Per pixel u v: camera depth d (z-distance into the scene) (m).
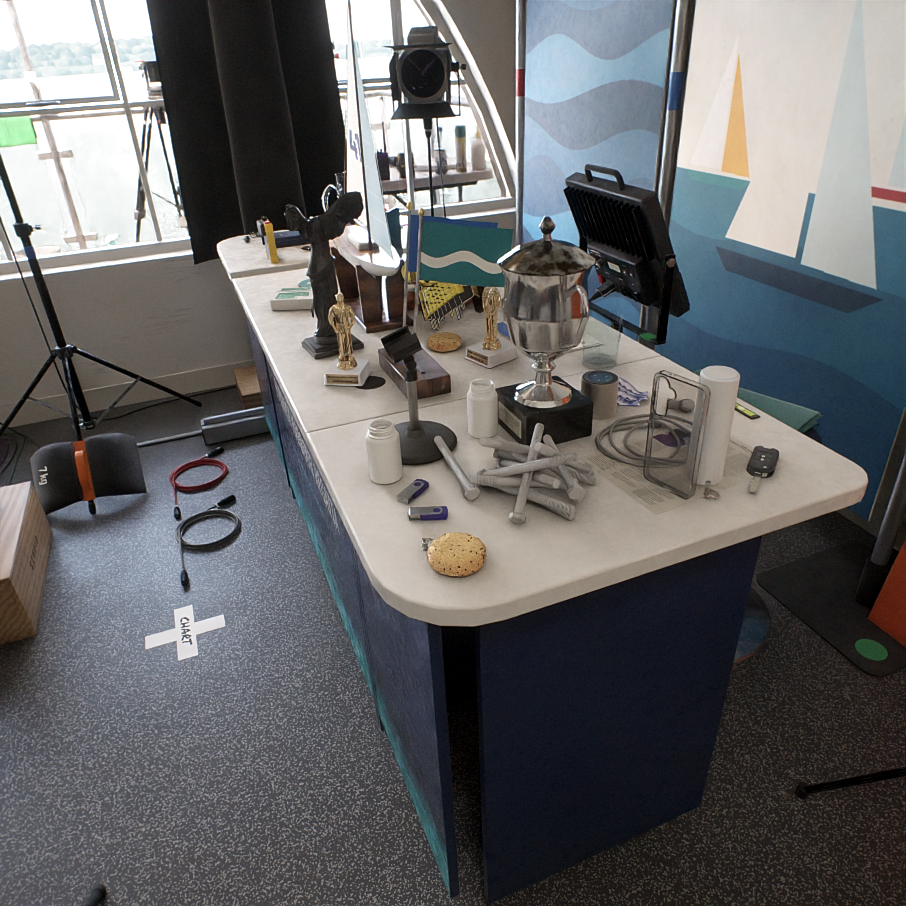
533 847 1.144
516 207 3.081
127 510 2.331
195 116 2.588
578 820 1.159
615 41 2.229
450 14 2.830
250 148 2.530
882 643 1.681
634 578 0.921
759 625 1.738
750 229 1.881
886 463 1.648
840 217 1.620
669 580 0.951
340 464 1.046
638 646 0.995
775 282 1.841
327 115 2.724
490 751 0.976
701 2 1.865
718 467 0.937
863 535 2.052
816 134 1.631
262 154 2.546
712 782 1.395
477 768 1.445
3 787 1.449
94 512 2.310
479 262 1.178
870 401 1.652
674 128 2.068
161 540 2.177
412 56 2.405
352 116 1.463
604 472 0.996
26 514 2.001
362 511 0.938
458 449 1.070
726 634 1.069
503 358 1.345
